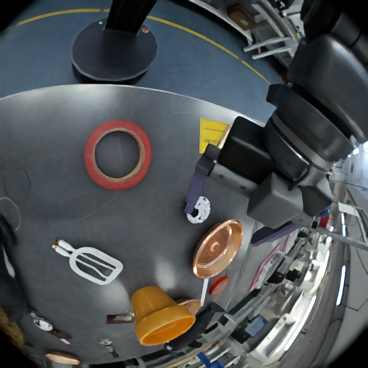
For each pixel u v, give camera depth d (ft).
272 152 0.277
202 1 2.453
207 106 0.960
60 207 0.582
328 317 3.353
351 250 7.564
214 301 1.776
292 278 9.043
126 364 3.059
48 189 0.531
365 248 1.183
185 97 0.853
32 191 0.474
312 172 0.221
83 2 1.093
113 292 0.830
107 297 0.805
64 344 0.497
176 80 3.555
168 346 1.309
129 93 0.667
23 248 0.435
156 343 0.638
